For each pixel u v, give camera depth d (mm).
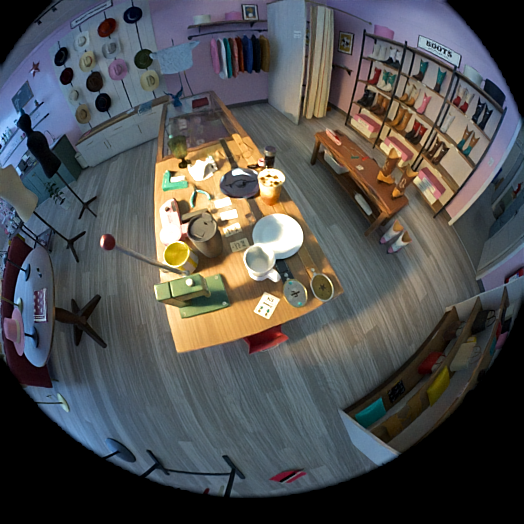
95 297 1194
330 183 1953
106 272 1409
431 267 1213
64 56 892
